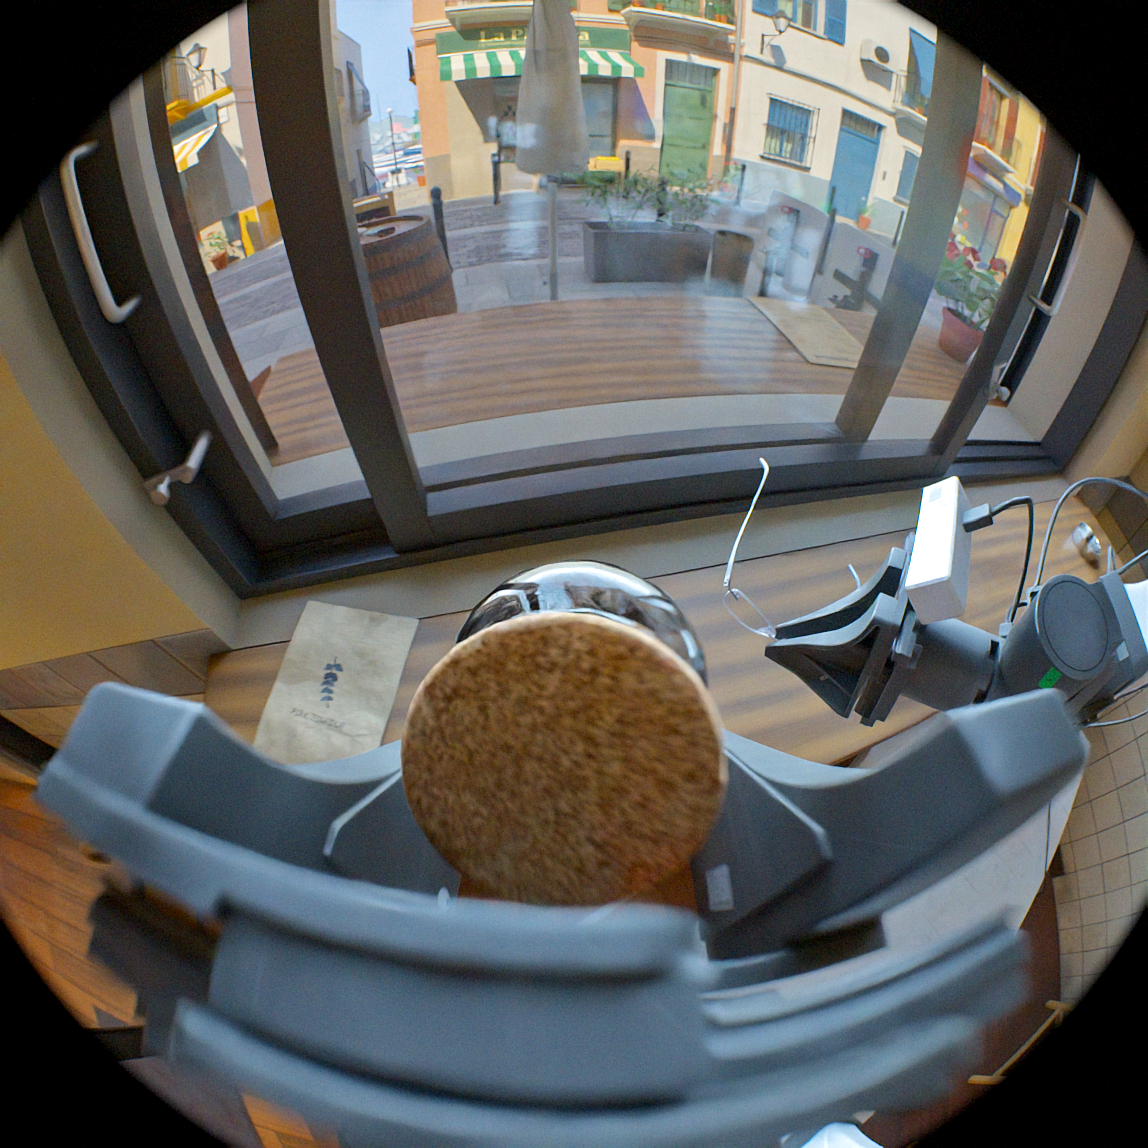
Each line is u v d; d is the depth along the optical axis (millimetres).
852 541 529
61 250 116
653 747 59
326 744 383
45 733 537
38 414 158
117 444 263
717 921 83
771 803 65
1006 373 763
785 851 58
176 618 375
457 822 60
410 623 465
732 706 418
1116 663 141
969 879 336
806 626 312
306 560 496
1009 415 774
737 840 78
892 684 228
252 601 478
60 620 315
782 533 533
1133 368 352
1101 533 568
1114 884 508
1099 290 360
